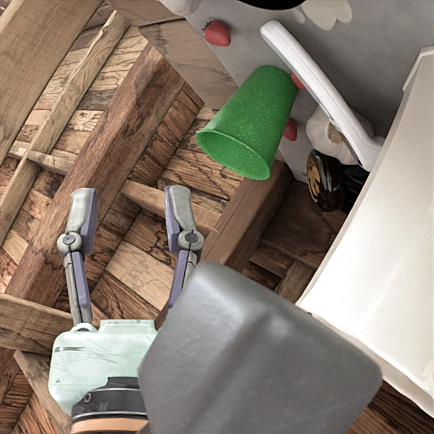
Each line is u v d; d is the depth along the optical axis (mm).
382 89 187
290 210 475
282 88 257
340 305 150
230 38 239
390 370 215
